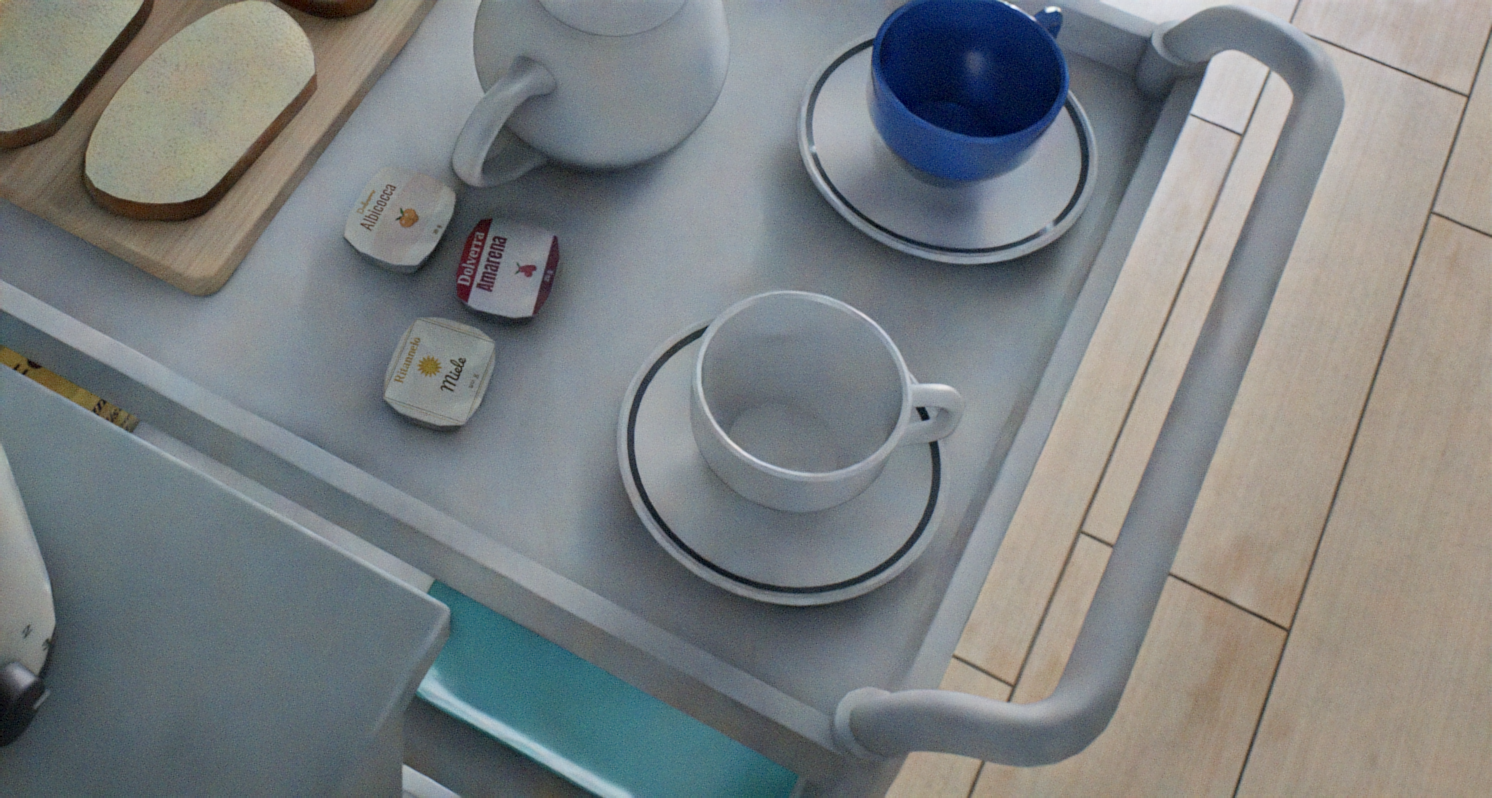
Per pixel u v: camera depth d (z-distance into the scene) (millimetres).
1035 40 964
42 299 952
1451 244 1847
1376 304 1808
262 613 676
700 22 934
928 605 857
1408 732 1572
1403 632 1622
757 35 1048
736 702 812
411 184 972
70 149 985
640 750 1126
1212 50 986
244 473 910
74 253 967
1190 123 1931
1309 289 1818
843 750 794
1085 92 1025
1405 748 1564
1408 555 1662
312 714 655
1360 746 1566
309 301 951
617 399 918
